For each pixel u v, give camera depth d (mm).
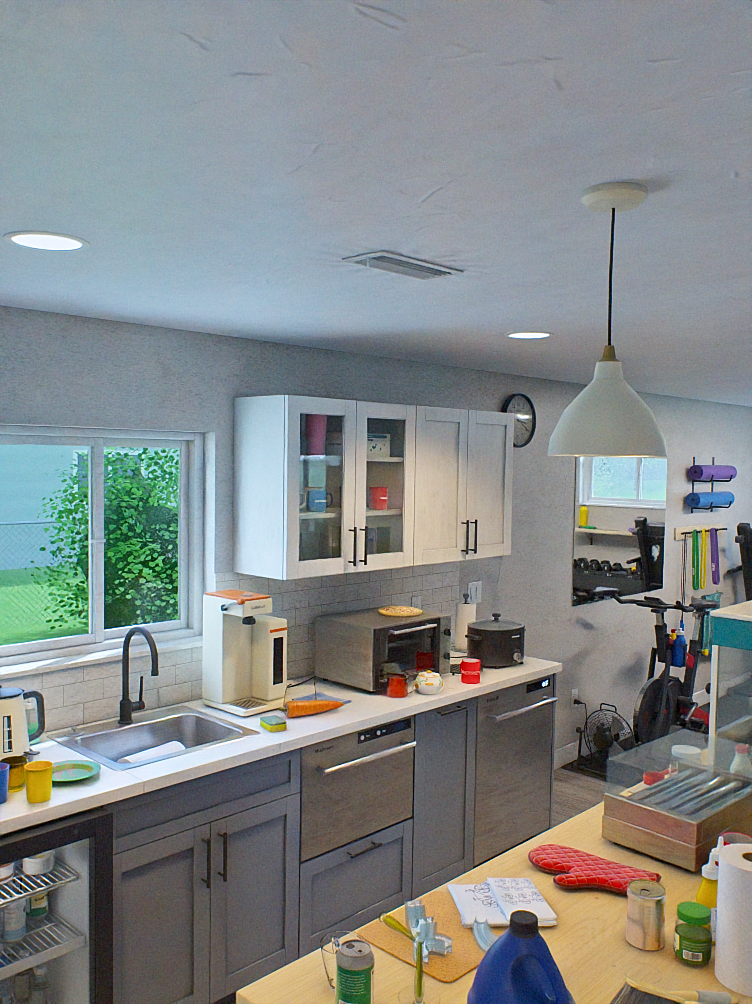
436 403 4467
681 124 1260
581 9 945
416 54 1056
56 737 3000
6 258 2194
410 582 4383
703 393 6025
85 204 1710
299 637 3878
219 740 2996
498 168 1462
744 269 2188
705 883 1784
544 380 5144
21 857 2320
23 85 1162
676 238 1898
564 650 5448
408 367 4304
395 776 3465
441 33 1003
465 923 1804
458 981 1635
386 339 3567
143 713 3304
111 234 1940
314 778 3155
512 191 1586
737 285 2384
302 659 3897
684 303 2663
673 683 5803
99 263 2235
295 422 3376
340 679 3731
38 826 2417
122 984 2646
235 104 1214
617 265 2166
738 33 991
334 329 3314
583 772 5360
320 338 3568
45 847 2367
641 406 1544
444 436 4022
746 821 2235
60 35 1021
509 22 975
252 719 3250
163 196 1650
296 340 3640
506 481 4367
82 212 1767
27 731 2774
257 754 2924
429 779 3628
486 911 1860
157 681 3373
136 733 3160
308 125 1286
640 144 1342
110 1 943
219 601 3328
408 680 3745
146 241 1998
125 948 2648
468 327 3212
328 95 1179
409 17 968
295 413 3373
